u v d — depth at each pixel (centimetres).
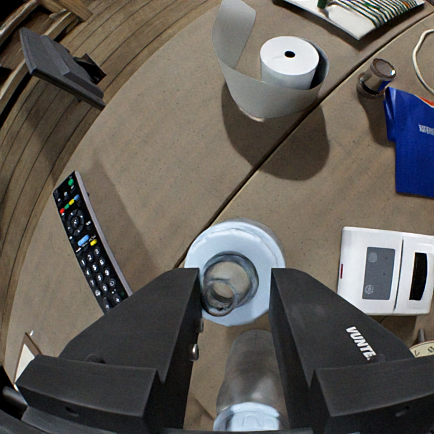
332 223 25.7
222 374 29.9
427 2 13.9
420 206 24.5
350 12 17.8
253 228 13.4
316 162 24.5
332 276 26.8
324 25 20.2
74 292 29.1
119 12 77.3
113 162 25.5
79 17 67.9
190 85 23.3
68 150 99.3
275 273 11.3
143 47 86.2
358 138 23.6
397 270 22.5
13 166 101.5
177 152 25.1
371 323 7.8
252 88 18.8
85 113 94.9
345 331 7.4
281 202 25.6
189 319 9.0
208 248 12.2
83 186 25.2
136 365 5.8
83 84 69.5
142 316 7.9
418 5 14.6
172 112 24.1
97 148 25.2
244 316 12.8
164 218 26.6
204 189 25.8
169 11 79.4
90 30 80.1
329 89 22.6
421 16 16.4
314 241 26.2
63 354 5.8
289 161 24.7
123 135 24.8
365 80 19.6
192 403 31.1
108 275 25.8
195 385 30.4
